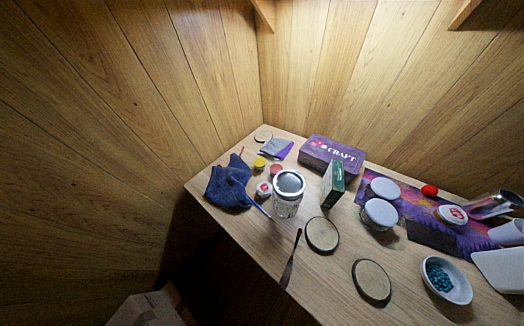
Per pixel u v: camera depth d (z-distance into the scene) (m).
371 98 0.453
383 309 0.280
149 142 0.426
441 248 0.336
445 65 0.307
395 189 0.406
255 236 0.411
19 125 0.221
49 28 0.205
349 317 0.278
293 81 0.593
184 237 0.773
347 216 0.429
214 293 0.844
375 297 0.285
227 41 0.479
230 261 0.963
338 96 0.517
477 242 0.339
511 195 0.322
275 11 0.461
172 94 0.419
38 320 0.350
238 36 0.502
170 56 0.370
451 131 0.373
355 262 0.337
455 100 0.332
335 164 0.419
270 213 0.458
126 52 0.299
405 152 0.488
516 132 0.292
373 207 0.377
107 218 0.415
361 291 0.297
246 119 0.757
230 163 0.626
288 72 0.581
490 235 0.340
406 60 0.346
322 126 0.646
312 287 0.319
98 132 0.321
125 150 0.383
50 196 0.292
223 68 0.515
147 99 0.373
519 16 0.211
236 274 0.907
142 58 0.326
